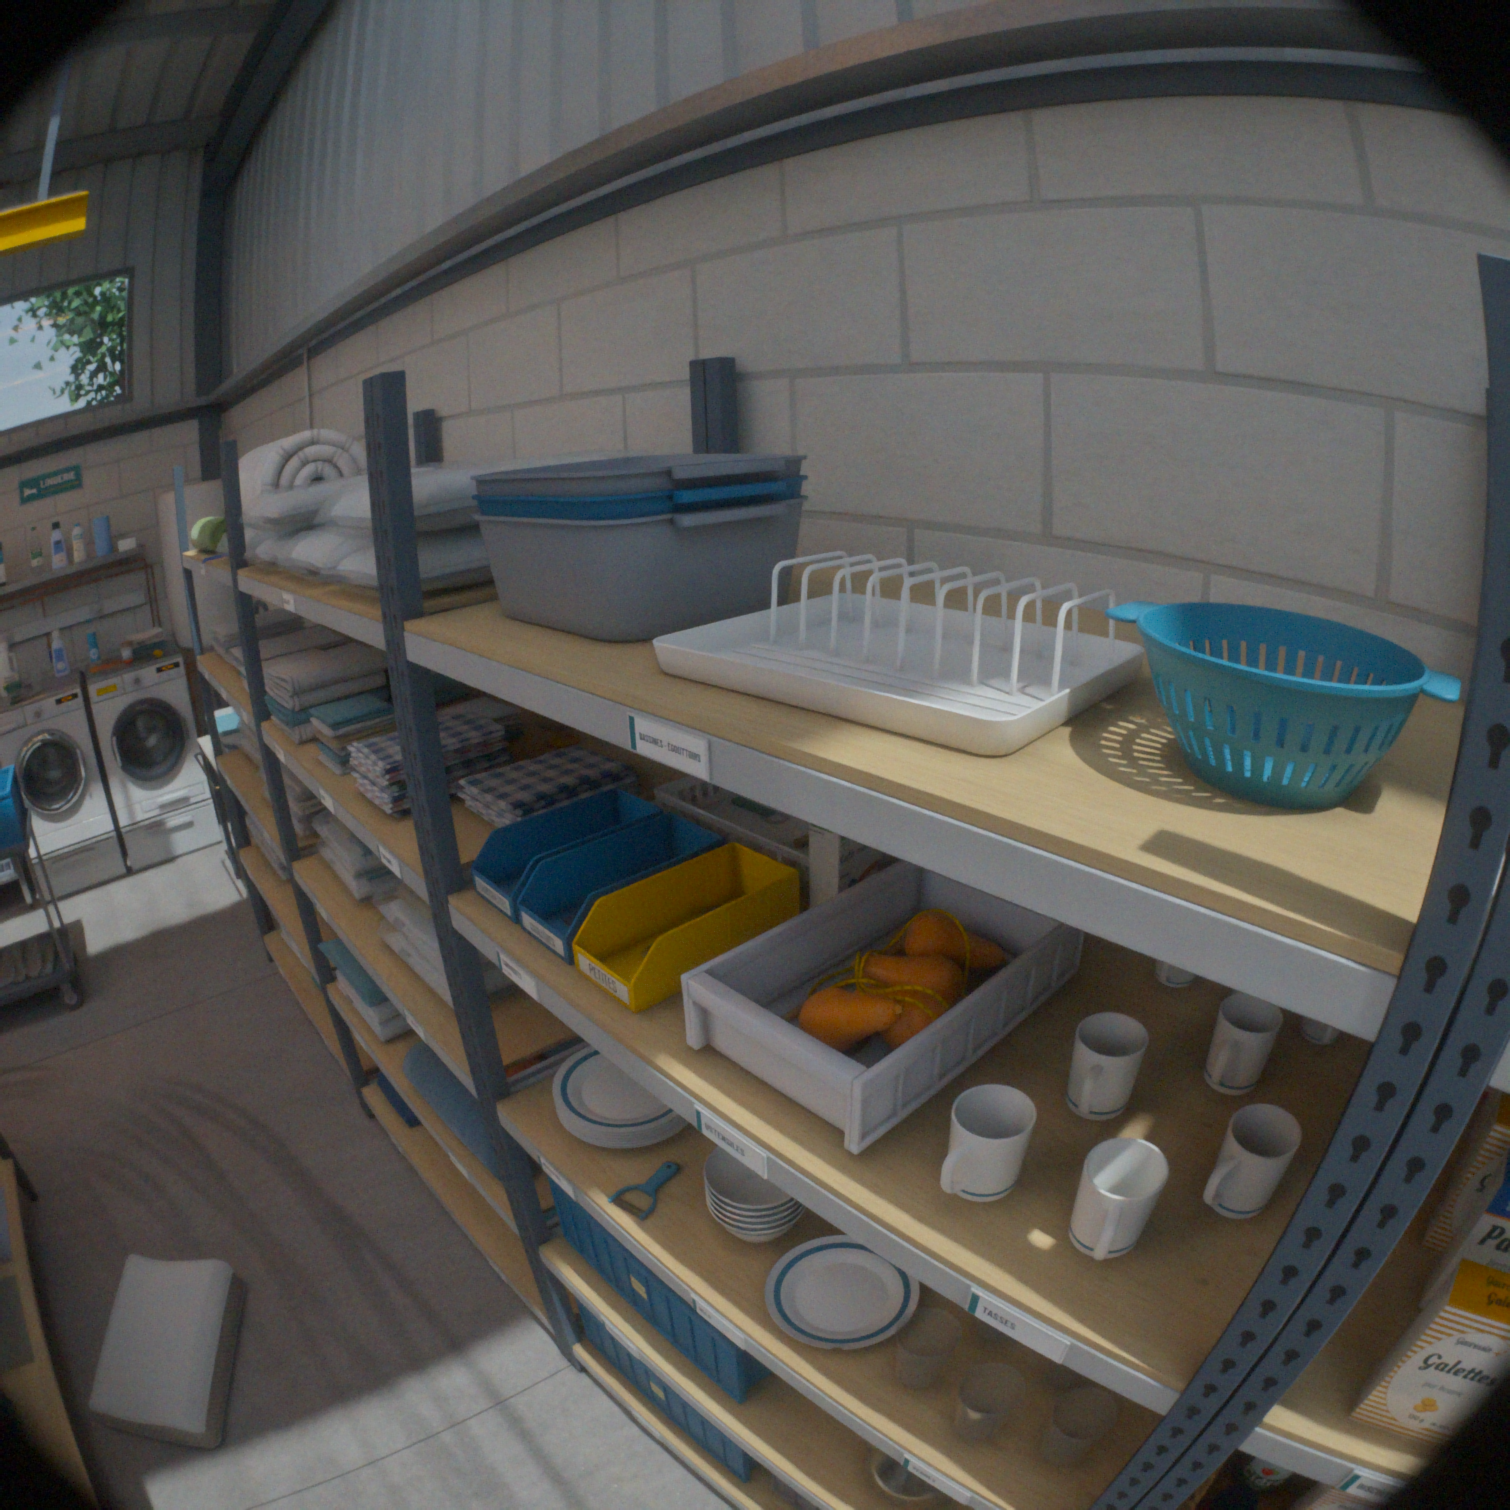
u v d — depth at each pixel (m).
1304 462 0.798
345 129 2.537
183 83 2.905
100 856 4.008
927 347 1.129
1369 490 0.746
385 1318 1.854
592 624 0.939
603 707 0.800
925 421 1.174
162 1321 1.585
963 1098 0.733
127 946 3.483
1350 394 0.727
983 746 0.594
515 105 1.737
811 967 1.033
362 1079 2.552
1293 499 0.823
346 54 2.411
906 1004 0.855
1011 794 0.542
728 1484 1.355
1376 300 0.656
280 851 2.355
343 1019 2.469
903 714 0.633
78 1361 1.426
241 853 3.220
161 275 3.913
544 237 1.684
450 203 2.083
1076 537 1.057
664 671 0.812
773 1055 0.851
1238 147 0.697
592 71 1.489
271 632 2.864
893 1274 1.047
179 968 3.348
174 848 4.330
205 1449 1.316
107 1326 1.583
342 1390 1.607
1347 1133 0.368
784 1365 0.940
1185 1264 0.599
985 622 0.871
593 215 1.547
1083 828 0.493
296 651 2.600
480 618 1.101
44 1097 2.426
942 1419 0.826
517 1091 1.467
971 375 1.095
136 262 3.748
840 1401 0.869
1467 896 0.301
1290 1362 0.404
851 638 0.900
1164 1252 0.617
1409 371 0.658
